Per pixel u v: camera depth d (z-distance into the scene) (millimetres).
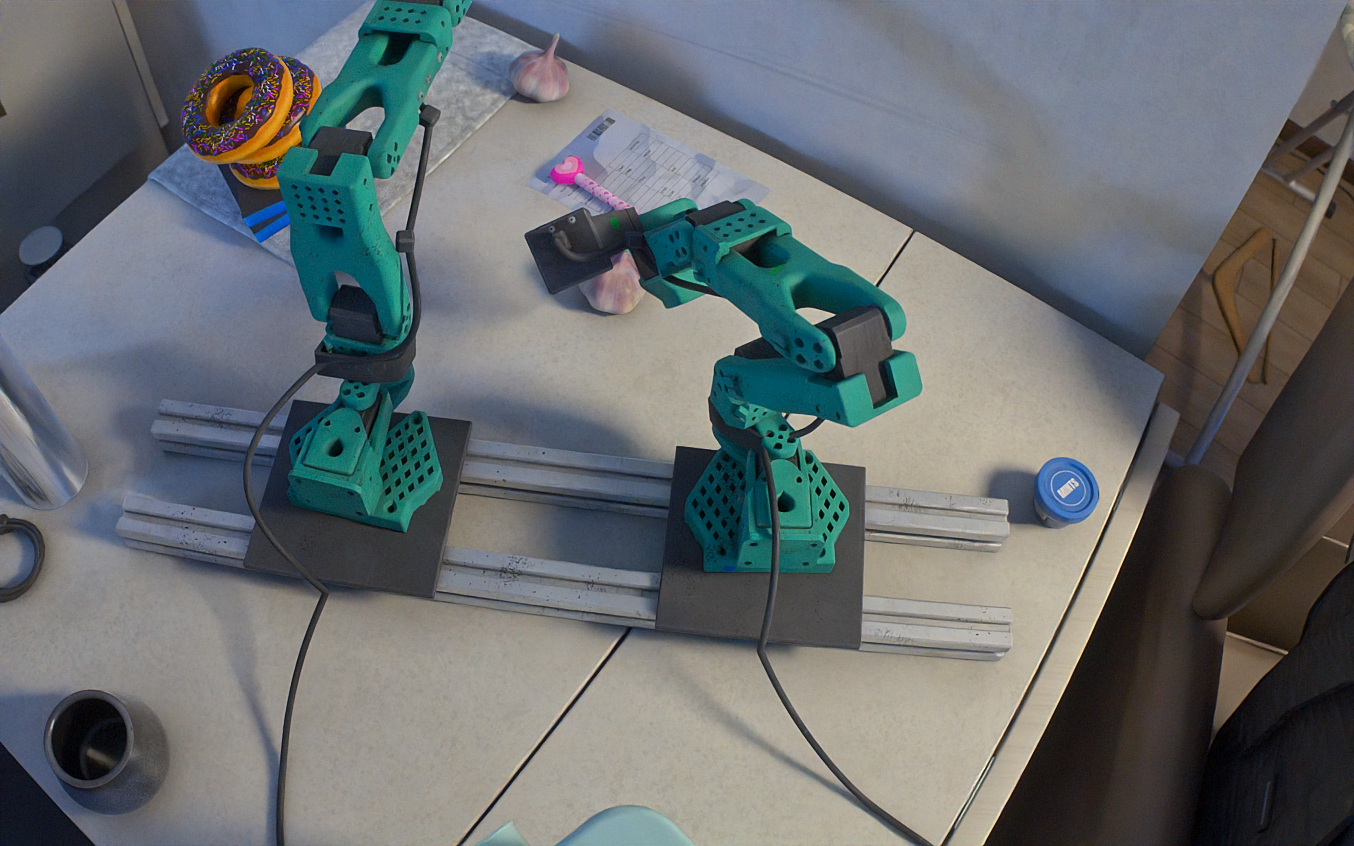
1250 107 637
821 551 652
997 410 810
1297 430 760
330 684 704
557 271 665
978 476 779
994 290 875
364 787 665
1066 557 739
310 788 664
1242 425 1642
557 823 651
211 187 955
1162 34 650
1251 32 597
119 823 647
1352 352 681
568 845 425
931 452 791
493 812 655
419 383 836
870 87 874
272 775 669
